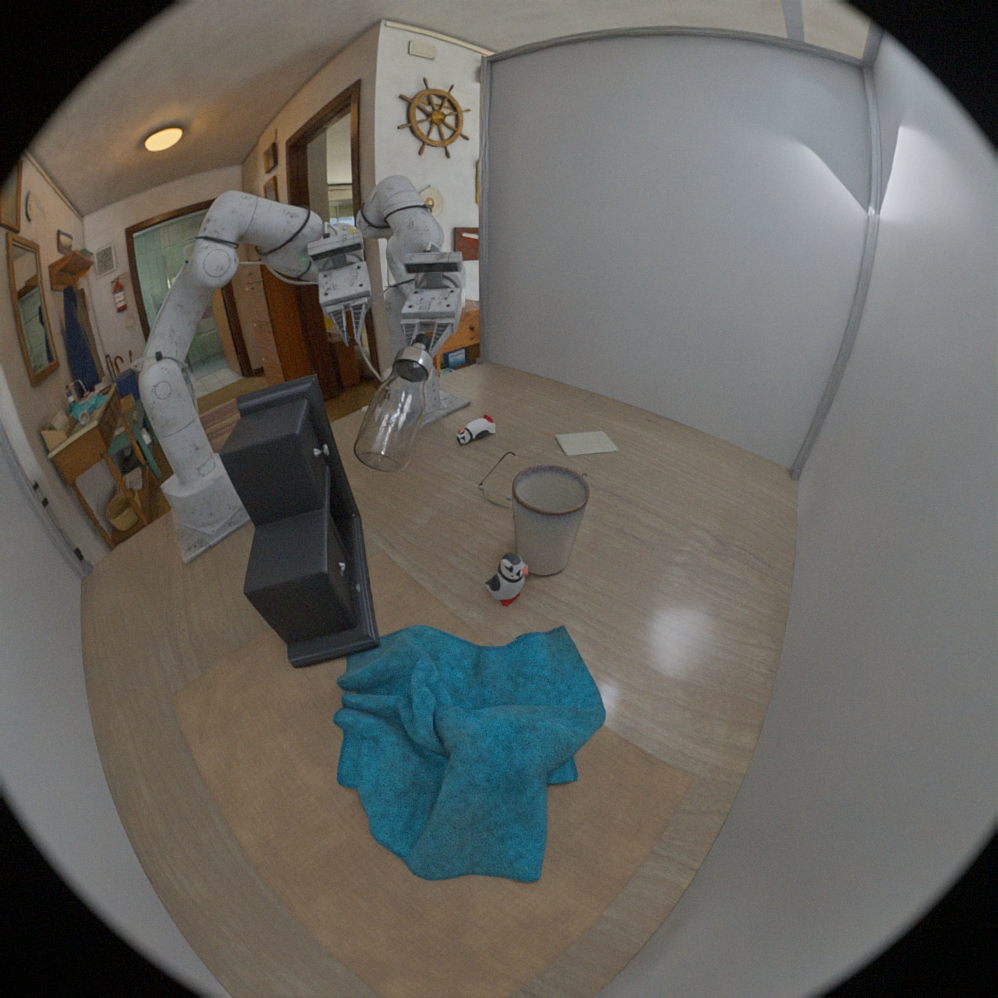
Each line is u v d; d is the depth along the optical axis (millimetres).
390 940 120
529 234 781
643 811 225
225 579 410
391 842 194
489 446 691
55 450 662
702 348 678
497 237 838
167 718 238
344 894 150
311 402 379
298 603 299
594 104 483
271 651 335
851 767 111
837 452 423
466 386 931
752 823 165
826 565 327
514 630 386
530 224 762
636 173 546
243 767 225
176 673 286
